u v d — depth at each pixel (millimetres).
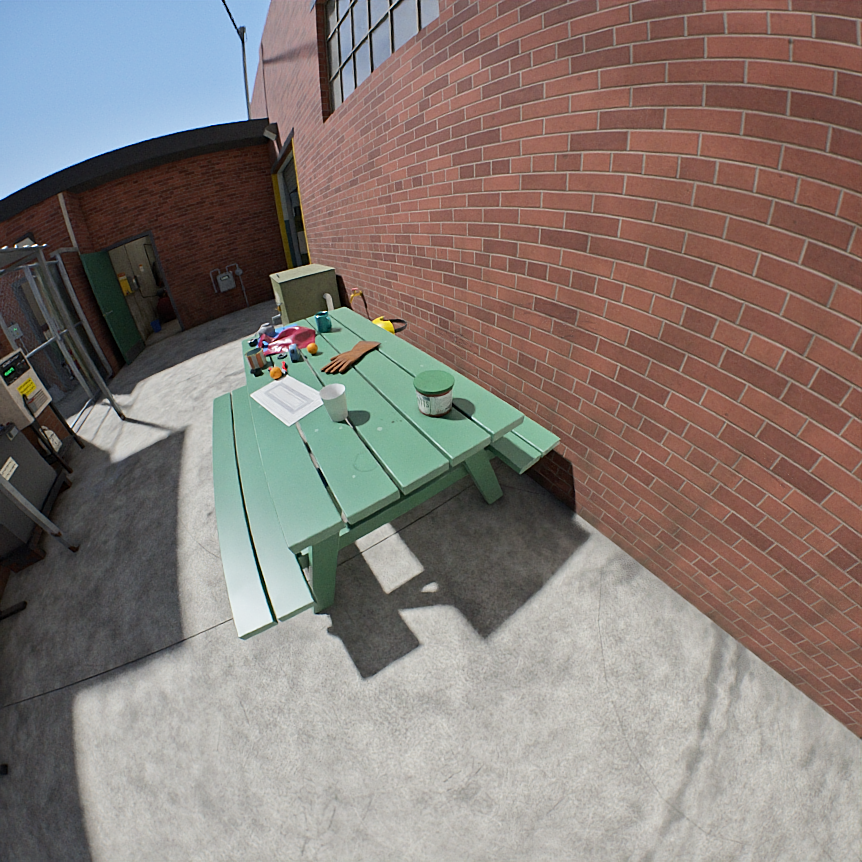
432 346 1845
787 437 454
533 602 989
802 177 229
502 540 1238
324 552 808
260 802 348
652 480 897
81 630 609
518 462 1065
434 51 748
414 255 1594
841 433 319
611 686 665
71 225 1997
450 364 1757
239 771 418
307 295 2663
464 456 740
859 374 259
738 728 368
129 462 1618
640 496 962
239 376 2644
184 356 3332
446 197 1182
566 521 1285
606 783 395
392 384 997
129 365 3415
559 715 622
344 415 841
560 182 744
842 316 268
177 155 2689
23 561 687
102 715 370
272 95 2593
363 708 680
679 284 604
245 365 1209
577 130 600
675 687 589
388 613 984
